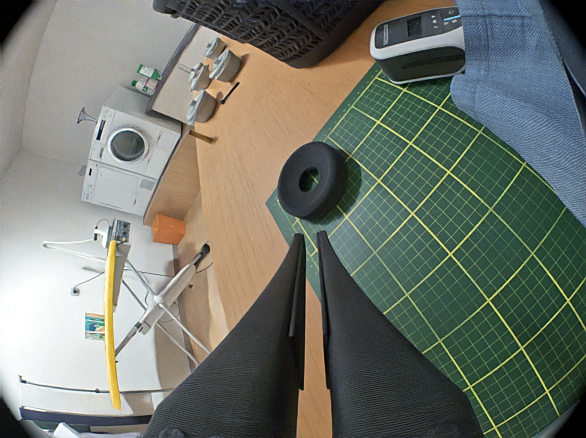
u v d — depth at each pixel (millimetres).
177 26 1707
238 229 392
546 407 64
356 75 279
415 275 182
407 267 189
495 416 94
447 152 180
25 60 891
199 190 2577
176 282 1713
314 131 313
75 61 1411
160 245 2613
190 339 2087
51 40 1058
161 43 1776
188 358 1931
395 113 226
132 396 1156
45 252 1458
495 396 102
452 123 179
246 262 357
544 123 91
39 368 856
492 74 134
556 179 97
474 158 161
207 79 767
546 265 104
